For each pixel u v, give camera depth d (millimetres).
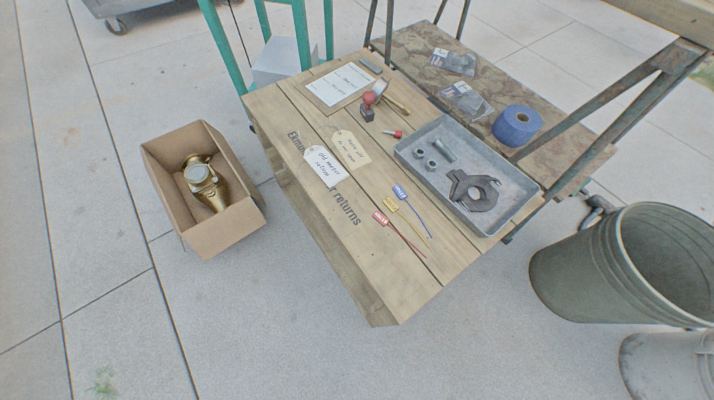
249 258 916
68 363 762
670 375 664
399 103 645
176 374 744
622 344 819
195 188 896
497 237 502
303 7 682
